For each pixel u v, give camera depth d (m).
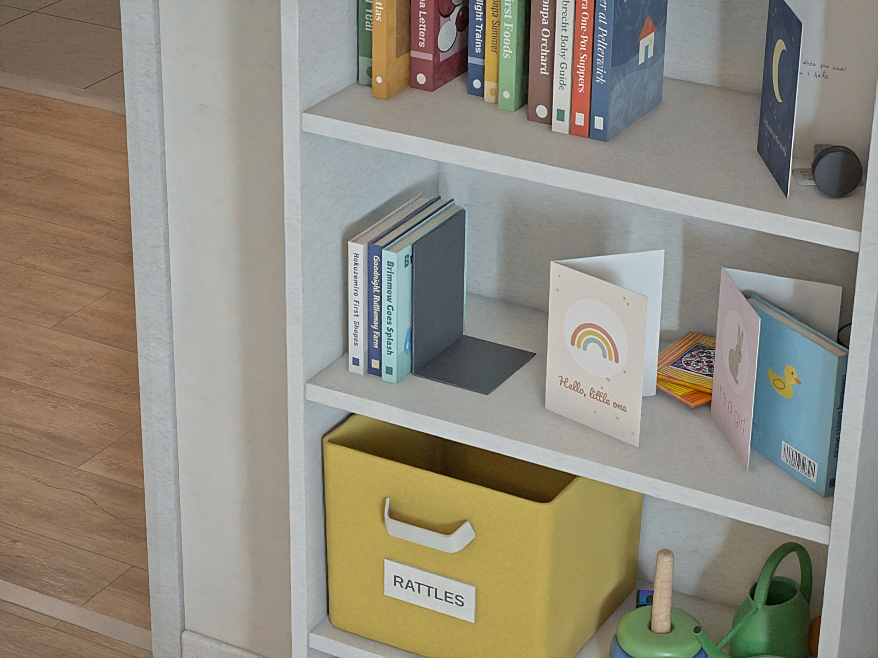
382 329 2.348
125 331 4.065
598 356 2.248
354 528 2.432
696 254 2.408
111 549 3.395
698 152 2.153
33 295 4.196
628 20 2.153
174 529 2.978
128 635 3.186
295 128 2.242
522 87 2.248
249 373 2.828
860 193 2.066
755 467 2.217
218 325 2.823
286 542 2.906
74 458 3.644
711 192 2.063
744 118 2.237
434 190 2.531
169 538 2.988
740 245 2.378
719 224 2.380
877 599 2.253
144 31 2.685
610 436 2.270
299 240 2.294
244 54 2.643
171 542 2.989
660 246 2.426
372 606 2.465
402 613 2.447
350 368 2.389
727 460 2.229
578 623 2.446
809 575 2.449
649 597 2.519
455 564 2.382
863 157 2.113
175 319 2.854
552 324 2.277
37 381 3.885
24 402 3.815
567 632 2.423
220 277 2.791
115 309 4.147
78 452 3.662
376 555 2.432
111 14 5.681
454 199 2.535
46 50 5.427
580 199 2.453
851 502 2.091
